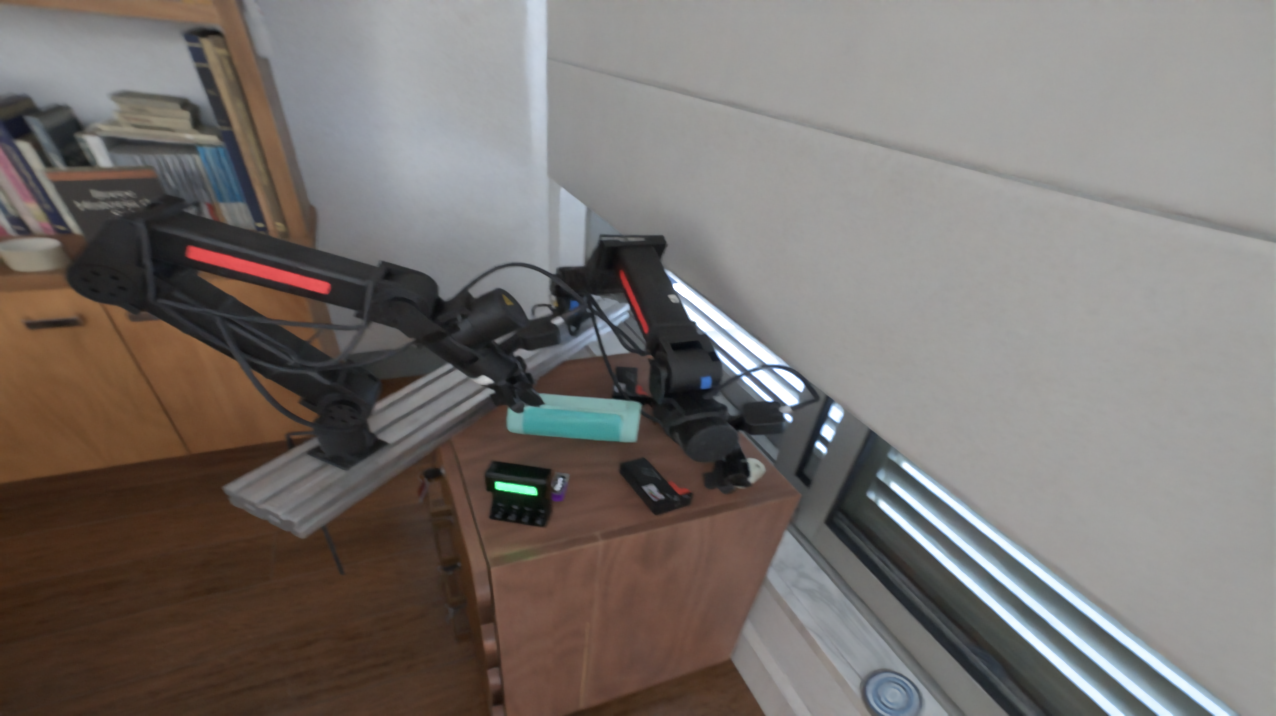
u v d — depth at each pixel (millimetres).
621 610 875
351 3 1377
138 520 1448
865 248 658
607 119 1240
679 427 682
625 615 890
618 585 824
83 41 1277
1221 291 390
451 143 1642
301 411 1531
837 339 728
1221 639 432
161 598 1271
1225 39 370
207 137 1286
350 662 1171
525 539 735
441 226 1784
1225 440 404
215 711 1084
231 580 1316
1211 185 385
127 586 1292
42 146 1245
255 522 1462
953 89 528
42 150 1241
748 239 859
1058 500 514
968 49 510
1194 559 434
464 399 931
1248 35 362
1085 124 441
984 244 528
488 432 916
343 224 1682
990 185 513
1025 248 496
